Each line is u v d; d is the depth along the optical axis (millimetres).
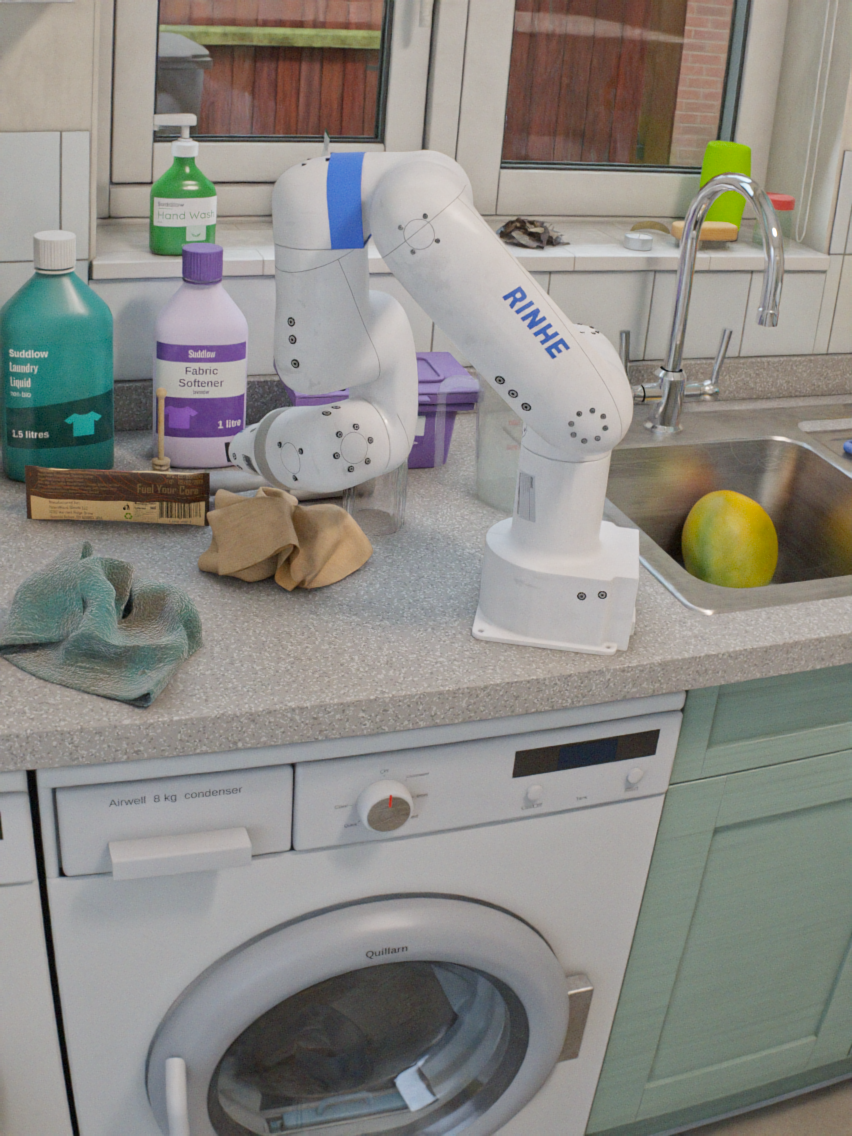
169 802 1104
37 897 1104
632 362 1798
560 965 1317
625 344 1662
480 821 1224
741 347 1854
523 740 1204
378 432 1187
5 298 1499
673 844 1345
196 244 1455
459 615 1239
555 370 1022
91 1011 1173
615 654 1191
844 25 1752
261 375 1639
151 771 1089
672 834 1338
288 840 1161
